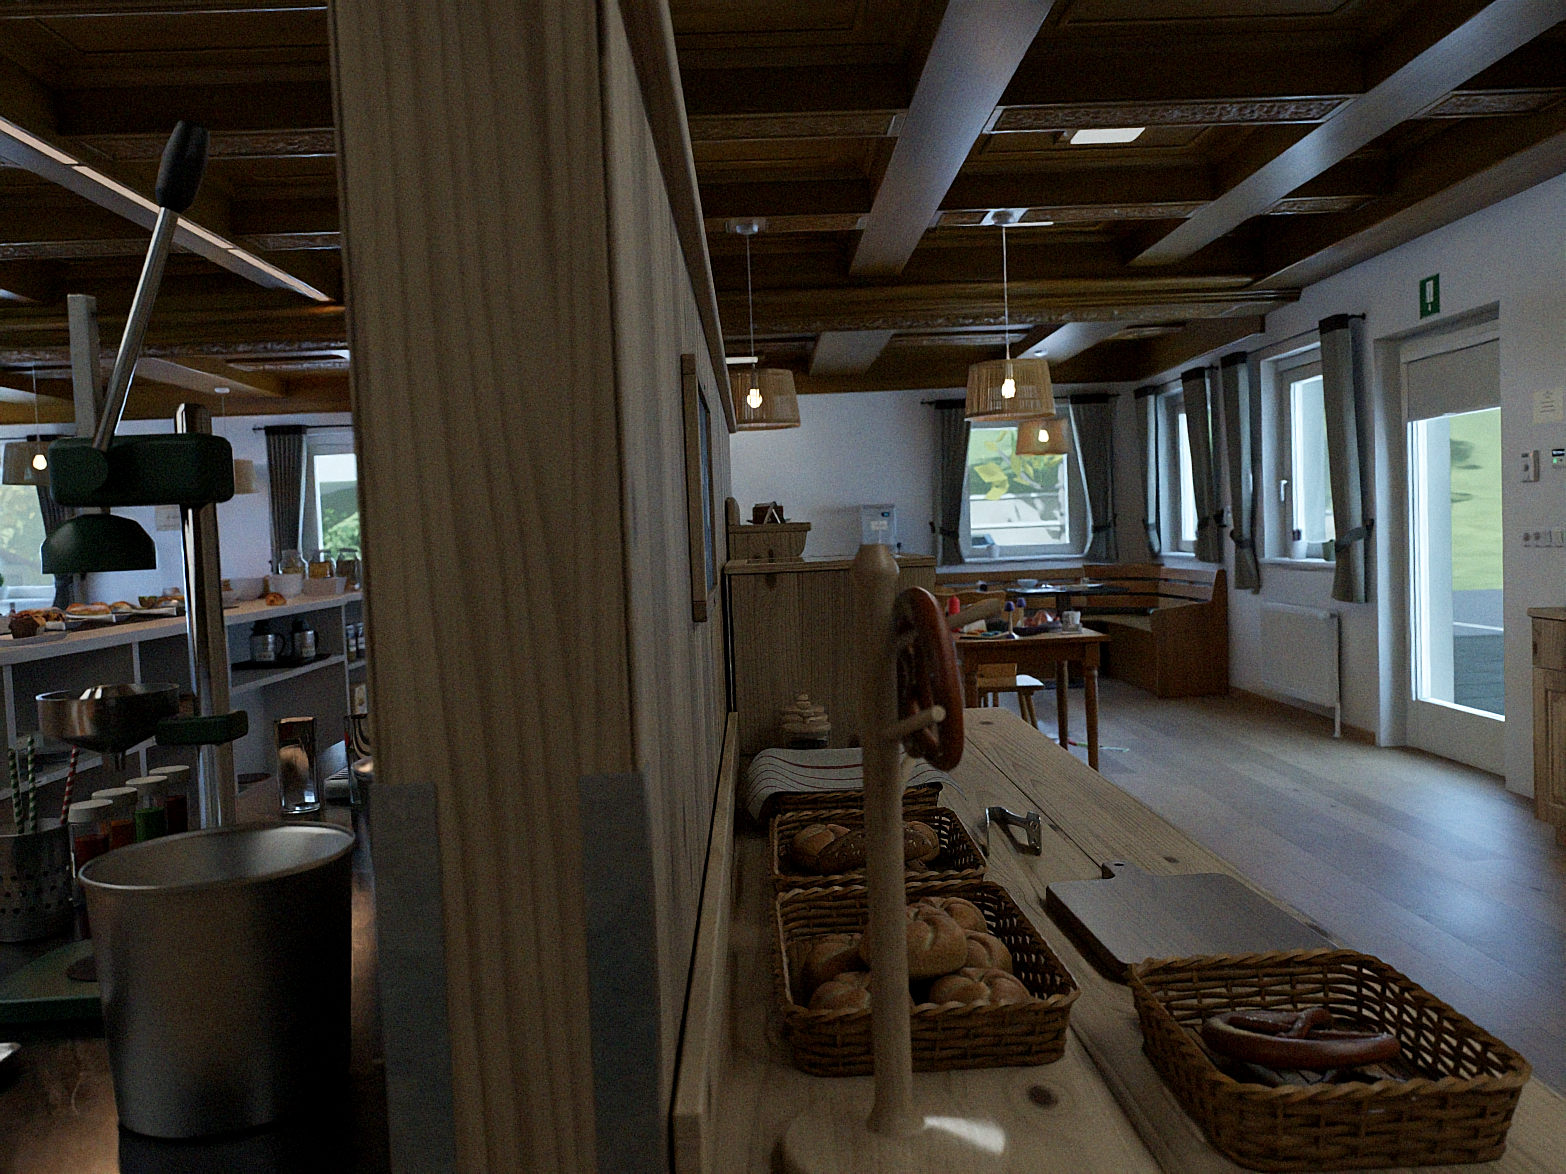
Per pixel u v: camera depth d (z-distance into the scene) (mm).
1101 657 10547
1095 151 5490
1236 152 5437
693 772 1220
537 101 681
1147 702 8556
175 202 1028
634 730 701
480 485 691
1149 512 10037
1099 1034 1069
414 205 682
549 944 704
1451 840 4743
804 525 3095
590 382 690
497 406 689
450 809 699
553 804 701
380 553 691
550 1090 708
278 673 5451
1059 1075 994
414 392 687
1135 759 6575
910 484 10429
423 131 680
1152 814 1846
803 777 1951
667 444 1045
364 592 693
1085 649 5650
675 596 1063
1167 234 6362
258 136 4248
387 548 691
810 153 5389
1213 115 4454
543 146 683
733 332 7700
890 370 10348
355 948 1194
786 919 1318
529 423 690
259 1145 806
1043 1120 920
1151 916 1315
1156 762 6472
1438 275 5890
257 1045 822
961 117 4377
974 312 7324
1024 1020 1003
